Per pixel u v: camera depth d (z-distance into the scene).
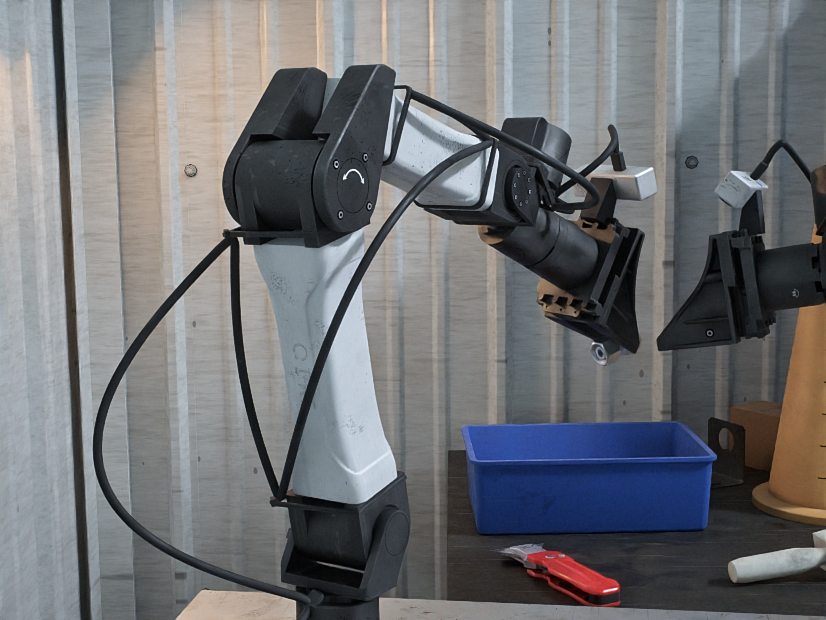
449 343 1.824
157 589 1.886
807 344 1.474
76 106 1.766
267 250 0.908
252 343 1.833
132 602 1.866
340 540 0.956
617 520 1.420
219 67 1.780
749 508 1.511
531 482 1.410
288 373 0.937
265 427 1.849
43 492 1.640
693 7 1.754
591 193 0.987
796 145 1.774
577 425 1.573
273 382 1.837
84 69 1.768
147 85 1.790
